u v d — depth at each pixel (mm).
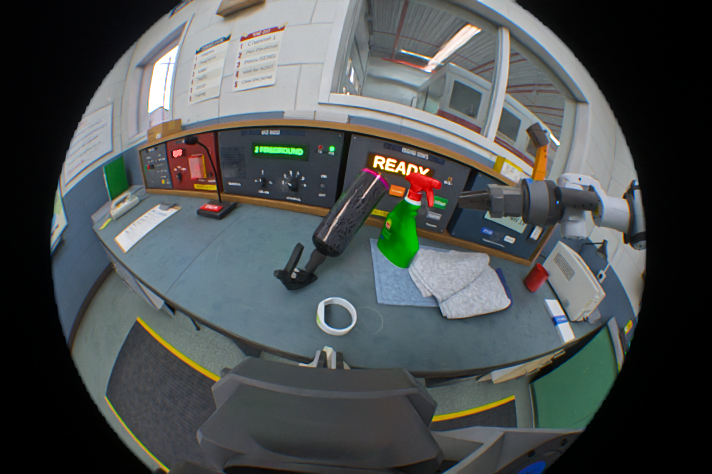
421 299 382
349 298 365
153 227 405
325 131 446
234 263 380
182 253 362
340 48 419
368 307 354
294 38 368
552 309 368
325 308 337
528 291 459
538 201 185
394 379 74
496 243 579
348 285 392
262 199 598
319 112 444
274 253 432
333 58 430
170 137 429
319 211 600
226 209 526
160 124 413
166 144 463
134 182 831
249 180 562
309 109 584
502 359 262
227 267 366
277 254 431
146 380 388
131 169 742
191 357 673
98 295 473
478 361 265
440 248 574
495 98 459
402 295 385
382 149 461
